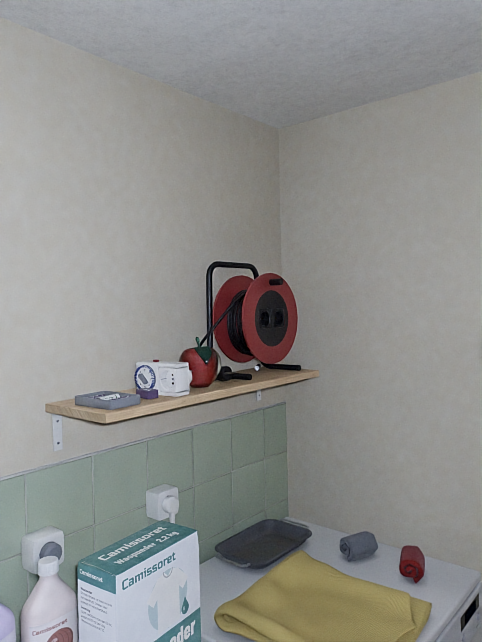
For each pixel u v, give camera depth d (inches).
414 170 56.99
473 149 53.22
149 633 35.04
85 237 46.26
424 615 43.77
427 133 56.00
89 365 46.52
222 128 59.74
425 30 44.32
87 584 34.28
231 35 44.17
